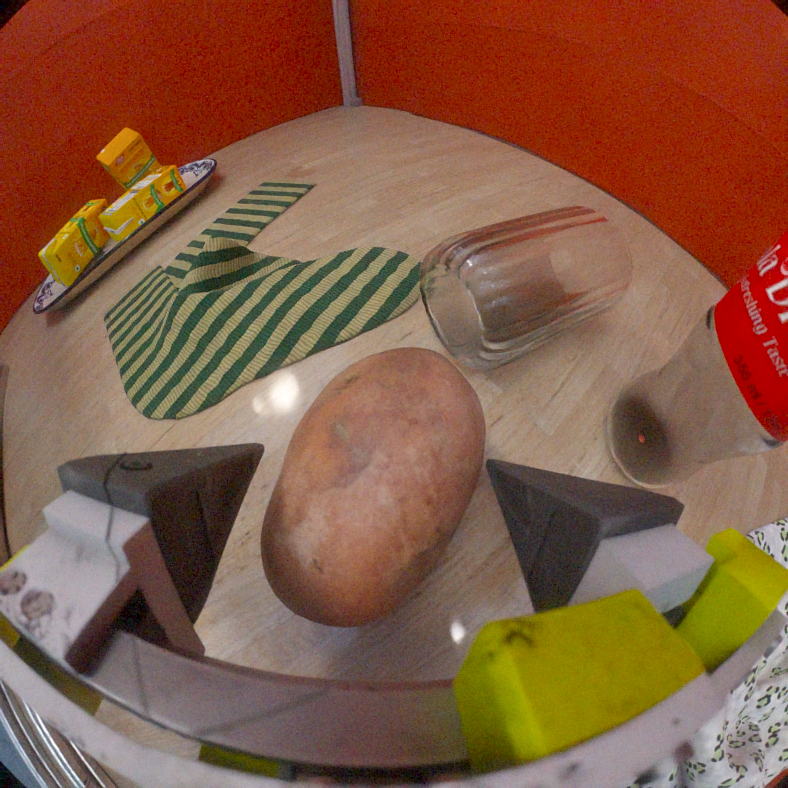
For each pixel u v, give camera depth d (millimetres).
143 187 216
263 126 382
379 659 98
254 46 242
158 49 150
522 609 106
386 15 233
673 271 201
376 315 170
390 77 343
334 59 340
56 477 128
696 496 119
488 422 144
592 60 148
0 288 190
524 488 74
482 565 116
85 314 199
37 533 107
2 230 144
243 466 80
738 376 55
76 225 187
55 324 201
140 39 115
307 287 177
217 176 299
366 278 184
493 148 299
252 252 189
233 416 148
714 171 138
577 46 145
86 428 146
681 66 85
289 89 347
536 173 268
